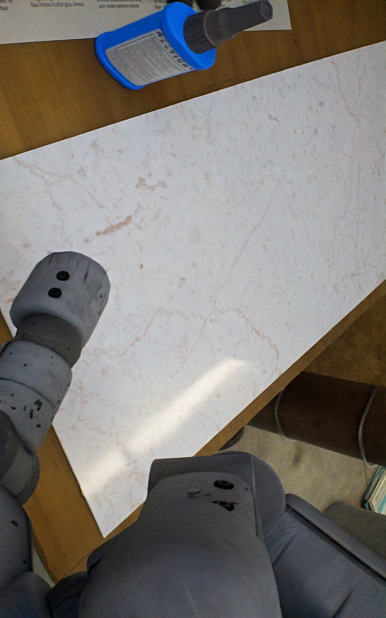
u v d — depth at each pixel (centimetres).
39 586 10.4
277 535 10.0
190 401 38.8
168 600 5.5
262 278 43.4
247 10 24.3
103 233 32.1
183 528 6.3
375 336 78.4
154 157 34.3
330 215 49.5
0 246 27.7
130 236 33.5
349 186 51.4
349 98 49.9
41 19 28.1
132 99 32.8
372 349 79.8
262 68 41.1
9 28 26.9
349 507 236.5
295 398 122.3
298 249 46.5
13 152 27.9
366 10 51.1
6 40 26.9
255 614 5.6
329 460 235.6
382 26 53.5
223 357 40.9
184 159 36.1
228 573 5.8
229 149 39.1
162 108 34.3
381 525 218.7
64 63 29.4
